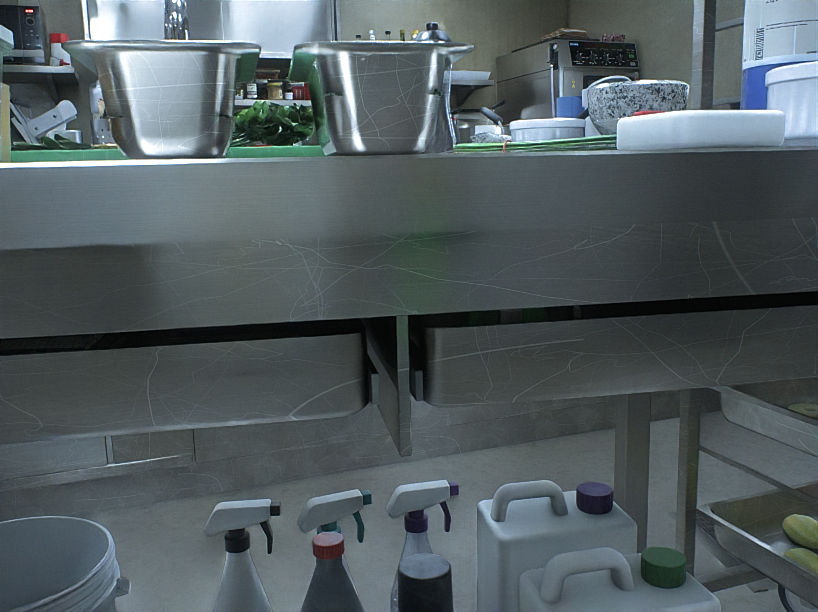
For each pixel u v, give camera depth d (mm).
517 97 4782
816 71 480
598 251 453
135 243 371
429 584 857
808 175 430
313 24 4236
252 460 2197
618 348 538
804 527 1254
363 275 430
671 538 1845
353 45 434
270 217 380
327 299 428
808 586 1092
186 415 490
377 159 385
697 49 1148
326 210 385
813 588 1083
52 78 3821
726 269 470
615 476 1187
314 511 993
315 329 785
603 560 821
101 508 2070
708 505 1289
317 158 381
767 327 557
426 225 395
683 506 1264
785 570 1129
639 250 458
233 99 459
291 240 420
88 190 363
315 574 847
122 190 366
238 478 2191
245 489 2194
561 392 536
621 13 4636
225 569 1003
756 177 425
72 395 476
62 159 697
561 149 648
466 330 516
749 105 642
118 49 422
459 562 1757
